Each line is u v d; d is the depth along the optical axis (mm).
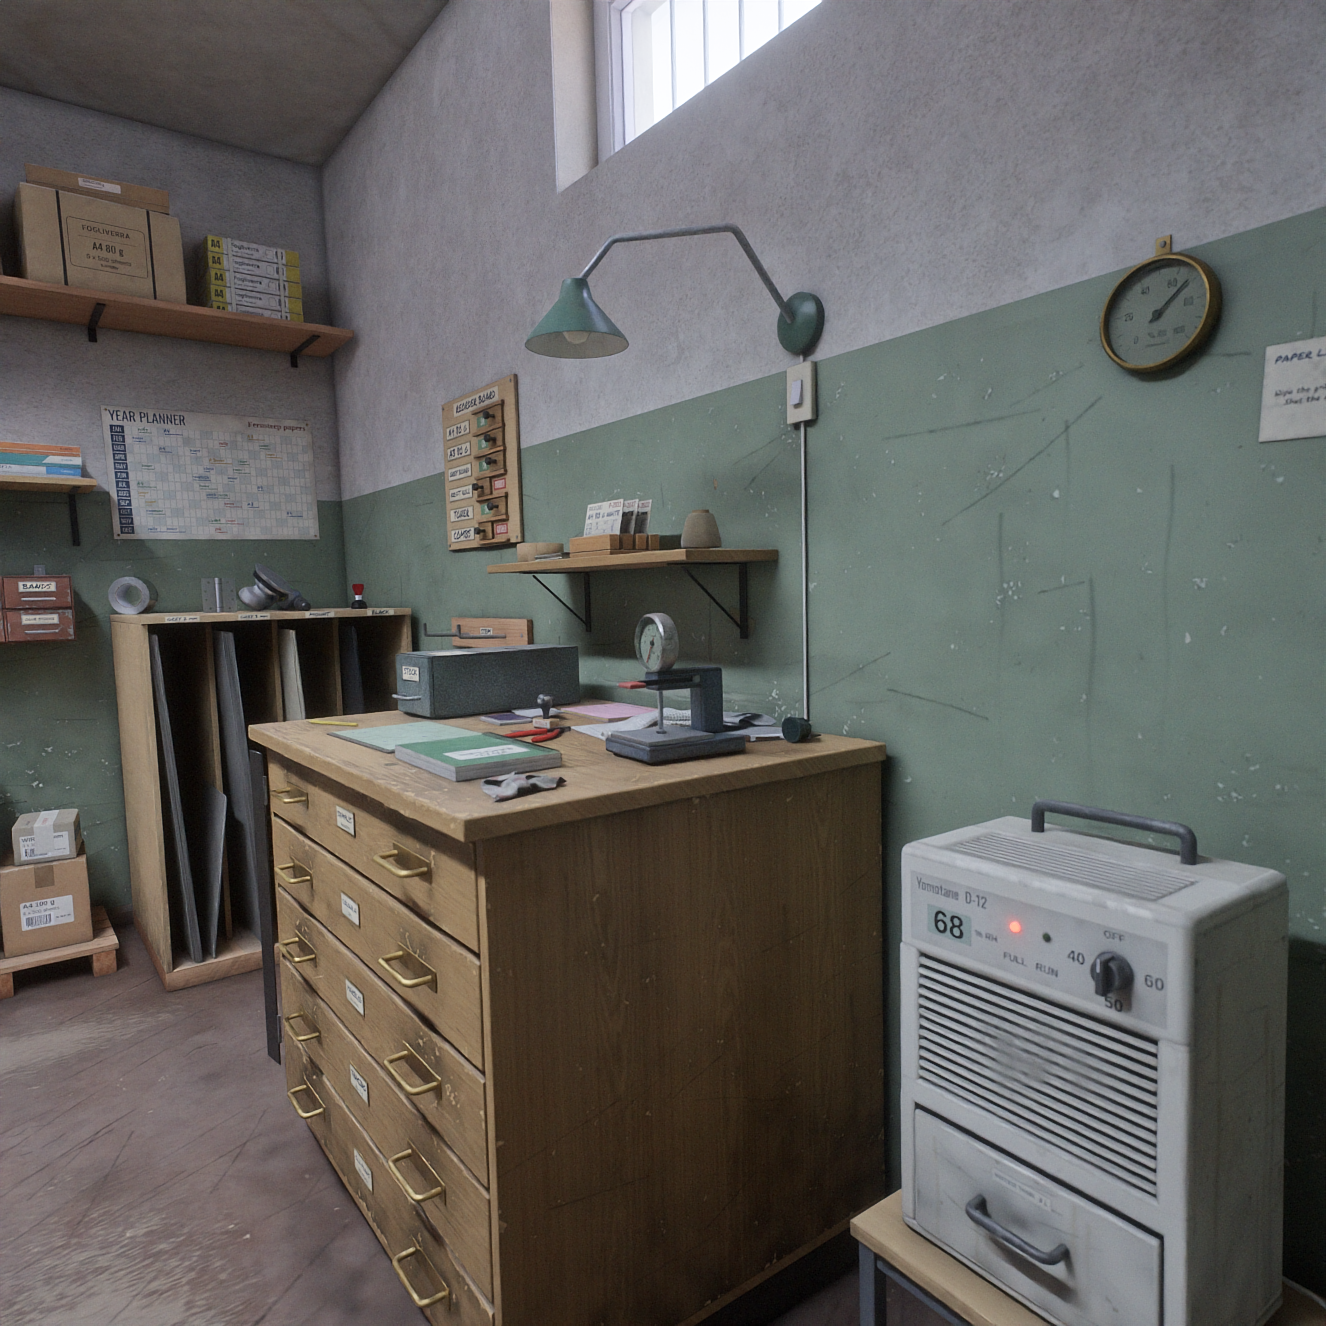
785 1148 1440
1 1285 1612
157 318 3112
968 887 1060
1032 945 999
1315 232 1013
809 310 1574
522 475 2490
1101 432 1213
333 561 3717
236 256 3223
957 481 1393
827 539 1613
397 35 2773
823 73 1547
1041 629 1300
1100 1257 964
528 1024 1152
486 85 2483
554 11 2211
